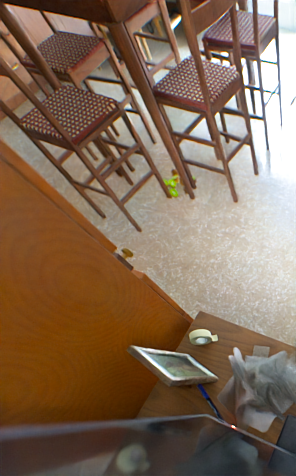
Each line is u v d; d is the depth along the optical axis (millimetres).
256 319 1139
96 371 381
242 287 1199
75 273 295
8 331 253
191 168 1492
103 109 949
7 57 1407
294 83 1774
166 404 463
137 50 1287
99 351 372
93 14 762
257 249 1276
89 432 144
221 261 1254
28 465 93
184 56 1926
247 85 1245
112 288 351
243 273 1227
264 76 1811
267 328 1122
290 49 1932
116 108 985
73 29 1617
